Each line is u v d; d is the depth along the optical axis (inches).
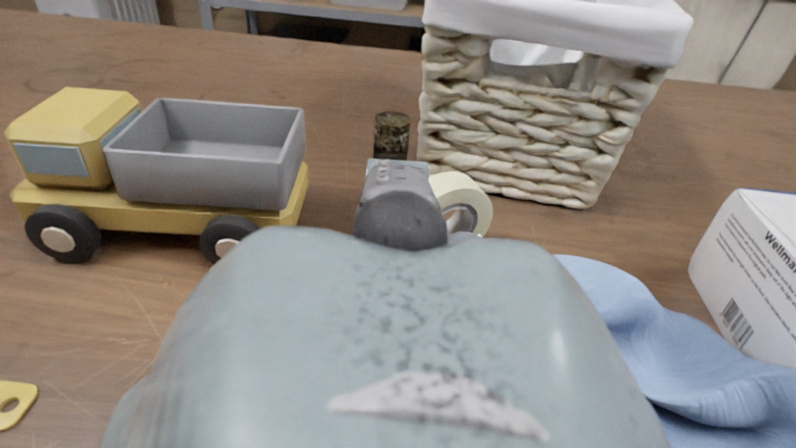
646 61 10.92
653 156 17.36
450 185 10.66
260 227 10.71
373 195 3.13
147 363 8.91
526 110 12.72
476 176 14.17
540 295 2.26
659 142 18.36
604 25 10.64
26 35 22.89
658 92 22.90
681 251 12.89
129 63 20.95
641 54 10.87
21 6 84.79
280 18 81.49
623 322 9.32
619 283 9.44
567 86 12.86
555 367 2.01
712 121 20.46
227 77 20.47
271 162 9.63
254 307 2.05
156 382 2.10
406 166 4.14
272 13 81.13
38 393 8.27
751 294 9.70
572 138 12.75
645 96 11.59
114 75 19.75
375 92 20.33
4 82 18.42
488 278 2.34
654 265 12.32
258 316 2.01
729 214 10.72
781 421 8.29
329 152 15.85
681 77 59.54
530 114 12.76
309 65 22.40
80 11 64.88
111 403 8.22
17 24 24.10
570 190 13.81
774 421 8.34
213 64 21.59
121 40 23.30
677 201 14.95
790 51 56.44
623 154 17.31
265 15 81.45
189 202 10.24
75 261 10.83
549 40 11.11
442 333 2.06
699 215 14.40
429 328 2.07
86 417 7.99
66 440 7.66
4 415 7.82
